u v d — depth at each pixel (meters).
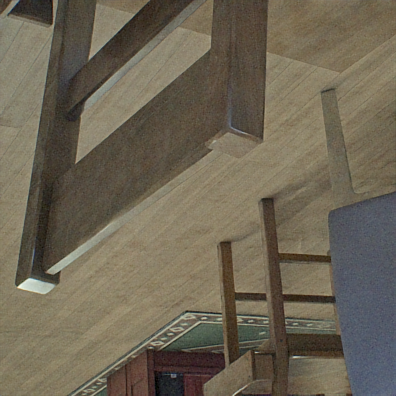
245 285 3.735
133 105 2.469
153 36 0.990
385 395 2.166
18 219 3.012
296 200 3.080
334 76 2.435
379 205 2.308
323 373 3.045
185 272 3.552
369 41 1.399
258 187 2.968
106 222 0.943
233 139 0.795
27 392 4.818
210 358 4.474
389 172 2.961
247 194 3.006
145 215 3.074
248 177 2.900
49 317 3.852
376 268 2.258
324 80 2.448
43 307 3.743
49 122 1.113
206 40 2.242
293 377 3.055
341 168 2.402
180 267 3.503
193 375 4.405
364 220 2.312
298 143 2.737
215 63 0.832
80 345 4.216
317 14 1.327
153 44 1.000
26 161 2.681
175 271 3.533
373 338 2.210
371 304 2.236
